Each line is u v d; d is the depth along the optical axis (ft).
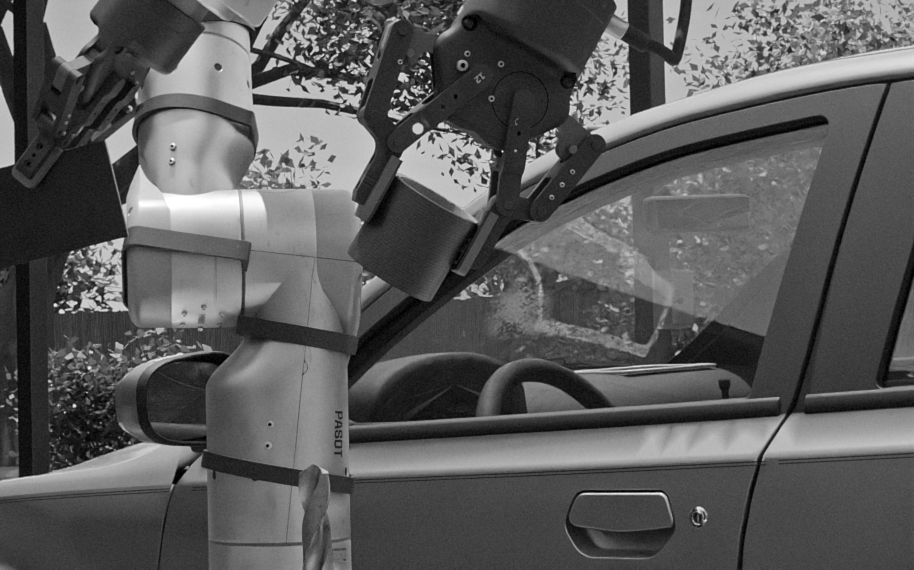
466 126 3.698
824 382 8.116
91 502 10.606
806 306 8.243
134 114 5.223
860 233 8.211
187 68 6.073
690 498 8.269
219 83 6.074
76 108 4.992
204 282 5.775
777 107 8.715
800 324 8.237
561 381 10.747
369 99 3.652
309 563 4.295
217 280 5.779
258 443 5.771
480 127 3.700
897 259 8.064
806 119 8.600
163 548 10.210
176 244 5.735
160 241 5.736
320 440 5.816
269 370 5.780
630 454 8.512
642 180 9.167
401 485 9.255
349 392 10.606
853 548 7.800
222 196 5.877
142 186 5.915
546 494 8.730
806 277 8.285
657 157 9.031
